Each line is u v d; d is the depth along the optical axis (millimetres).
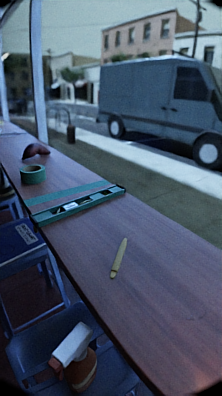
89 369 360
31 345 499
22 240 867
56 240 465
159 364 242
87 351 345
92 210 591
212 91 3542
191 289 357
